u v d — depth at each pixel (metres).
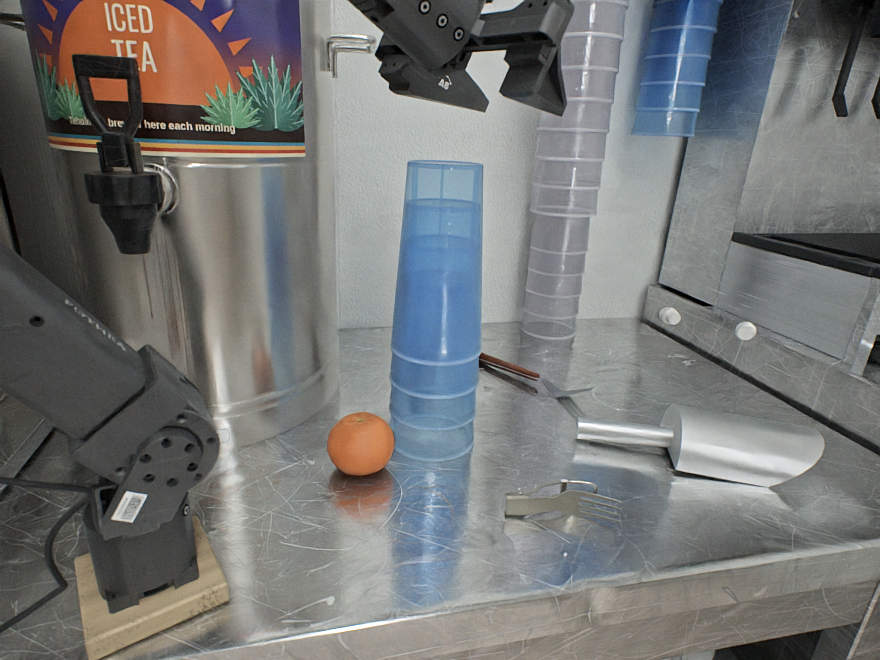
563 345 0.848
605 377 0.741
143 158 0.434
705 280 0.855
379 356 0.778
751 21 0.752
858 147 0.794
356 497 0.479
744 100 0.768
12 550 0.407
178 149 0.435
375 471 0.500
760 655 0.728
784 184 0.788
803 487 0.521
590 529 0.453
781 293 0.722
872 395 0.595
